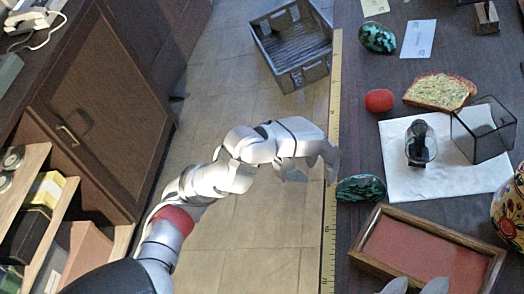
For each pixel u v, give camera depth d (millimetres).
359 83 1068
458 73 991
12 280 1569
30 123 1652
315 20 2872
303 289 1780
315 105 2400
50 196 1784
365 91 1046
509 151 834
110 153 2015
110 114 2041
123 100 2142
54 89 1724
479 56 1003
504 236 694
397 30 1144
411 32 1121
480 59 996
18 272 1597
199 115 2652
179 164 2445
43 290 1714
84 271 1902
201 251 2045
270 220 2031
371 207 852
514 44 993
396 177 875
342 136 983
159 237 717
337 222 854
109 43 2083
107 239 2054
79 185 1932
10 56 1682
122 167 2087
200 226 2136
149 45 2682
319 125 2303
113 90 2078
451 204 805
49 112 1688
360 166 918
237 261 1953
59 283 1794
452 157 863
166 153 2534
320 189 2051
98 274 449
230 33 3097
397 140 929
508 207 678
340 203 878
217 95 2719
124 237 2107
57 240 1947
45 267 1735
